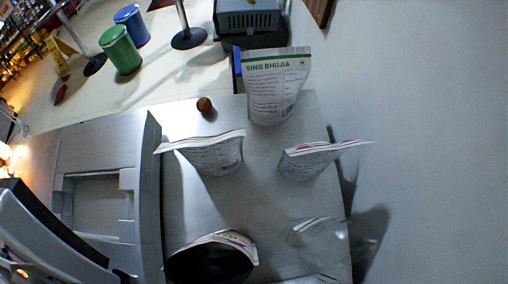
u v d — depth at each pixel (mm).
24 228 81
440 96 172
